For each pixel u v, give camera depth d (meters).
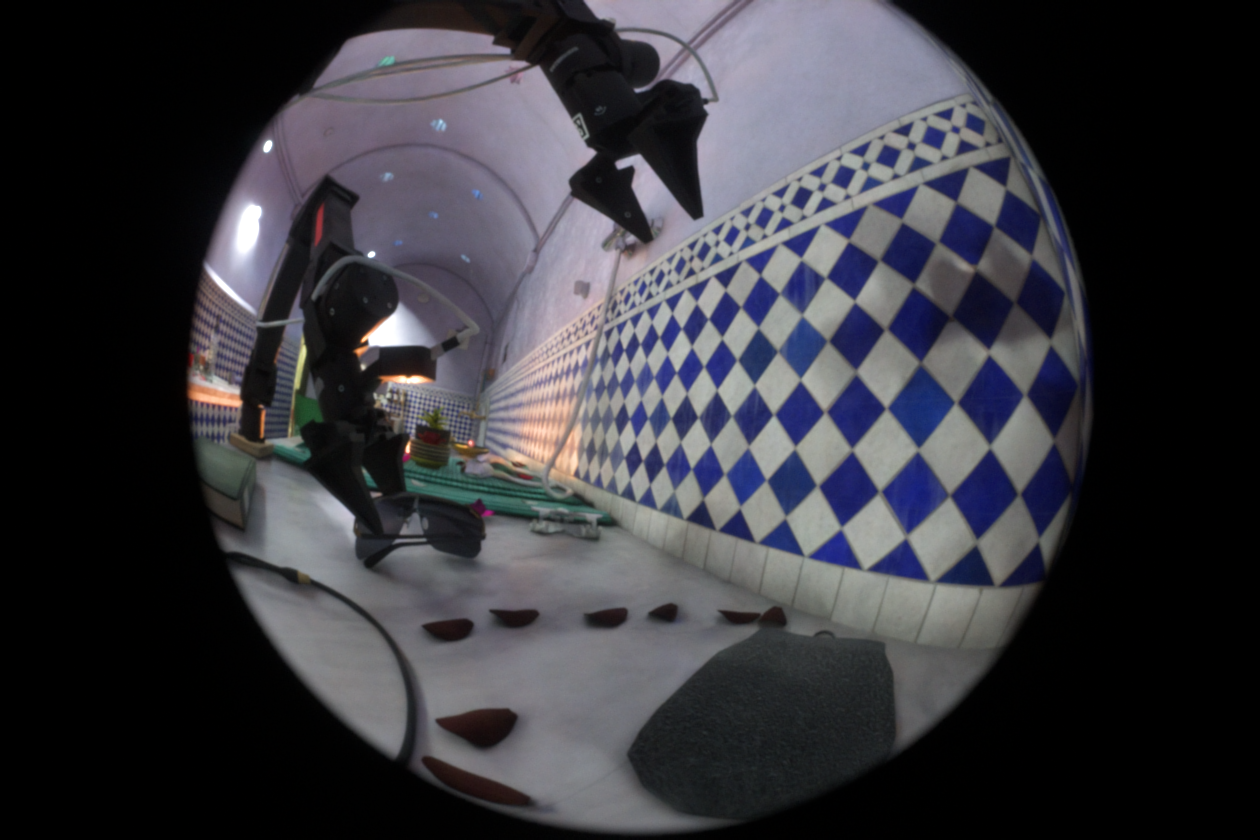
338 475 0.230
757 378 0.449
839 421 0.332
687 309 0.622
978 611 0.142
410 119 2.043
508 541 0.447
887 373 0.293
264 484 0.268
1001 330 0.189
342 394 0.253
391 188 2.900
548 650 0.201
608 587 0.349
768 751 0.091
